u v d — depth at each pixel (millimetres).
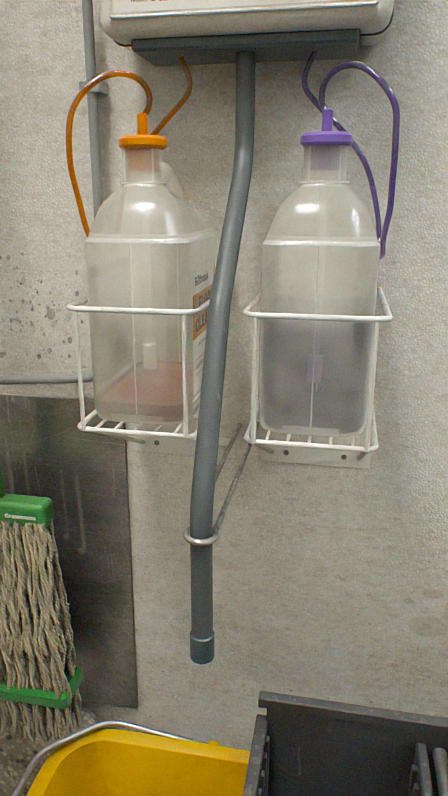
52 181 826
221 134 768
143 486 935
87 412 910
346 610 931
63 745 794
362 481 866
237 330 837
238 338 840
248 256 805
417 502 859
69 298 870
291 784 686
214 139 771
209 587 602
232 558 942
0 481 863
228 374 857
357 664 955
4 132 819
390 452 846
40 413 926
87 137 800
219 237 805
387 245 768
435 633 913
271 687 999
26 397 922
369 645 941
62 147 810
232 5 621
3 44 786
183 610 988
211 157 778
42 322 888
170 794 802
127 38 664
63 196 829
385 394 823
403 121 725
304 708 650
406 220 756
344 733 652
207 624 613
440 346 792
